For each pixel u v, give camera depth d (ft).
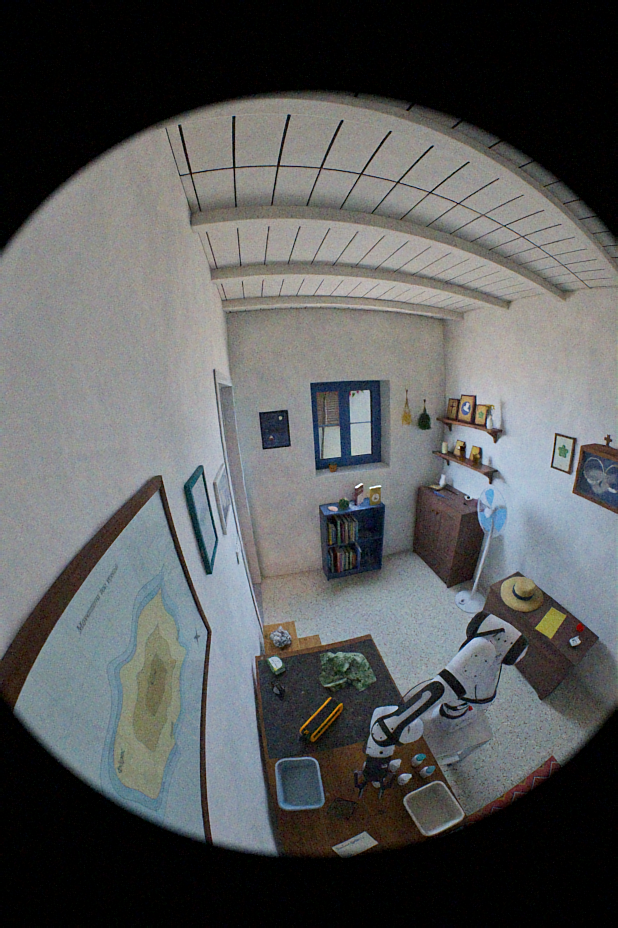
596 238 1.123
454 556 7.512
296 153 1.289
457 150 0.842
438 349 8.223
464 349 7.279
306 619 7.383
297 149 1.229
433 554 8.623
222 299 5.484
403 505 9.718
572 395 3.991
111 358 0.987
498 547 6.924
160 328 1.647
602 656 2.669
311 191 1.967
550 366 4.409
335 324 7.372
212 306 4.142
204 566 2.356
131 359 1.210
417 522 9.581
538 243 2.058
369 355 7.856
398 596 7.955
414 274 4.431
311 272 4.168
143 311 1.306
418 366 8.269
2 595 0.294
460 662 1.783
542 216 1.408
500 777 1.902
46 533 0.531
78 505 0.725
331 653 3.670
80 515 0.729
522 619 4.463
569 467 4.334
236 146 1.075
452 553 7.541
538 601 4.590
